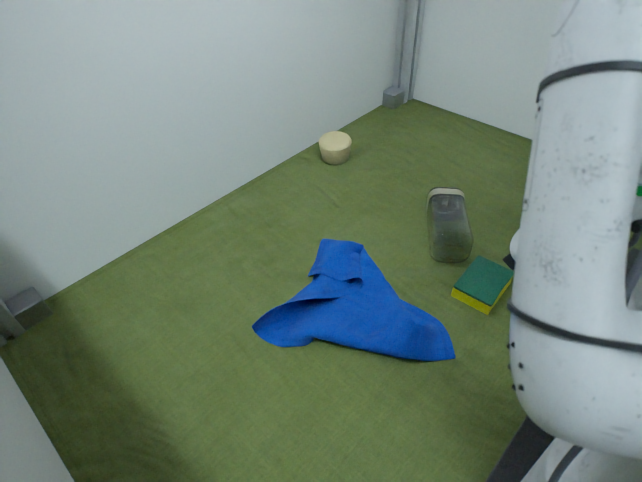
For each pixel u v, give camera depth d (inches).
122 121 24.28
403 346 21.95
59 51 20.50
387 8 36.29
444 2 35.96
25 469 13.42
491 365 21.89
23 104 20.43
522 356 9.52
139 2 22.06
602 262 8.07
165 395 21.28
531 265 9.22
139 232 28.58
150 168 26.96
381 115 40.80
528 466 17.48
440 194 28.14
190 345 23.29
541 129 9.26
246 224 30.23
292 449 19.25
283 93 32.18
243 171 32.91
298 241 28.84
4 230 22.41
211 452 19.27
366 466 18.65
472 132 38.09
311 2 30.13
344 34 33.99
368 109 41.05
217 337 23.60
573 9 8.58
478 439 19.32
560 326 8.53
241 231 29.73
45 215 23.58
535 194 9.26
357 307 24.43
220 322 24.31
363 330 23.32
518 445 18.07
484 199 31.38
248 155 32.51
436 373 21.67
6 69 19.33
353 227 29.66
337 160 34.60
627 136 7.77
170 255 28.27
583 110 8.13
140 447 19.52
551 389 8.85
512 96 36.15
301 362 22.35
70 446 19.65
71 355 23.08
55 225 24.24
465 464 18.59
